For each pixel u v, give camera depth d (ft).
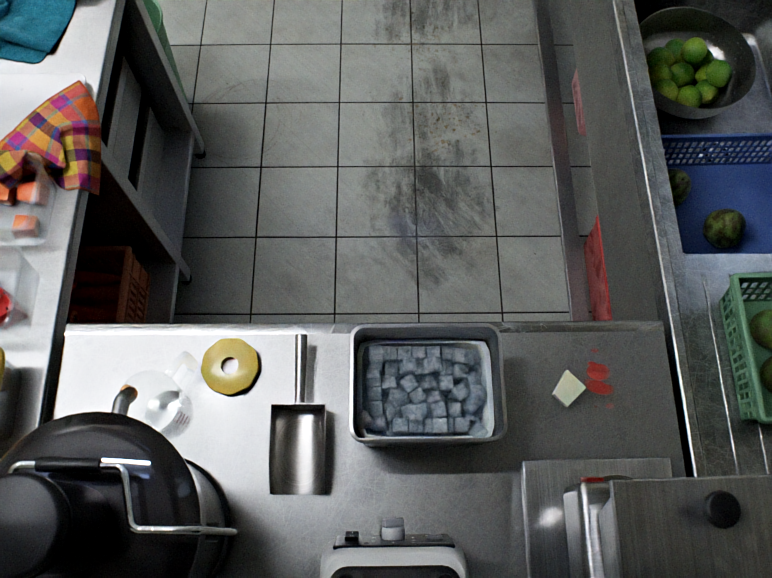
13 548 1.888
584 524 2.488
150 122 6.267
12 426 3.427
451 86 7.657
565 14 8.092
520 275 6.807
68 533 1.975
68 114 4.076
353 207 7.057
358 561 2.687
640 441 3.467
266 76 7.663
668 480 2.190
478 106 7.562
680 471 3.412
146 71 5.922
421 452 3.428
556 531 3.191
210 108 7.488
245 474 3.369
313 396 3.525
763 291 3.687
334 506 3.321
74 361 3.565
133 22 5.289
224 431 3.447
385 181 7.180
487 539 3.276
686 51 5.239
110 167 4.622
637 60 4.437
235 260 6.809
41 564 1.886
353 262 6.826
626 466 3.310
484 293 6.729
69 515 1.994
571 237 6.361
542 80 7.089
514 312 6.666
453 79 7.695
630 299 4.527
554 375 3.591
